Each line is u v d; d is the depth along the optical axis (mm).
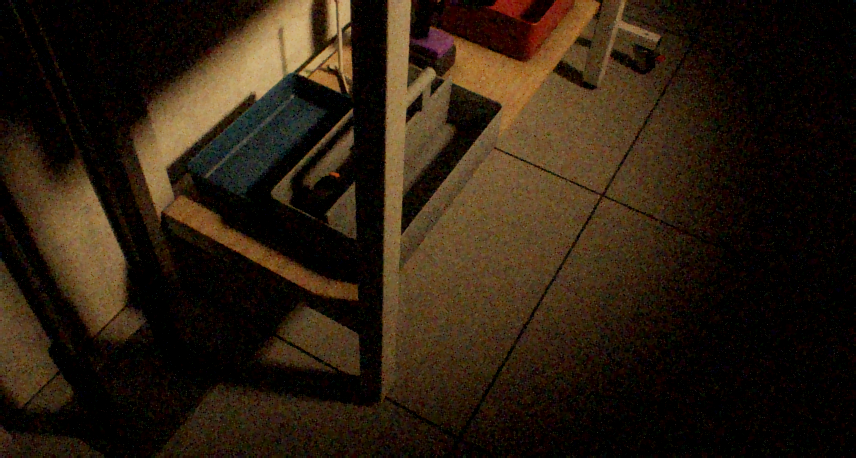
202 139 1303
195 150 1298
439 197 1135
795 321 1380
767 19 1966
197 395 1209
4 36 881
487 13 1407
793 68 1845
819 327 1375
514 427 1217
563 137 1643
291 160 1244
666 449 1210
